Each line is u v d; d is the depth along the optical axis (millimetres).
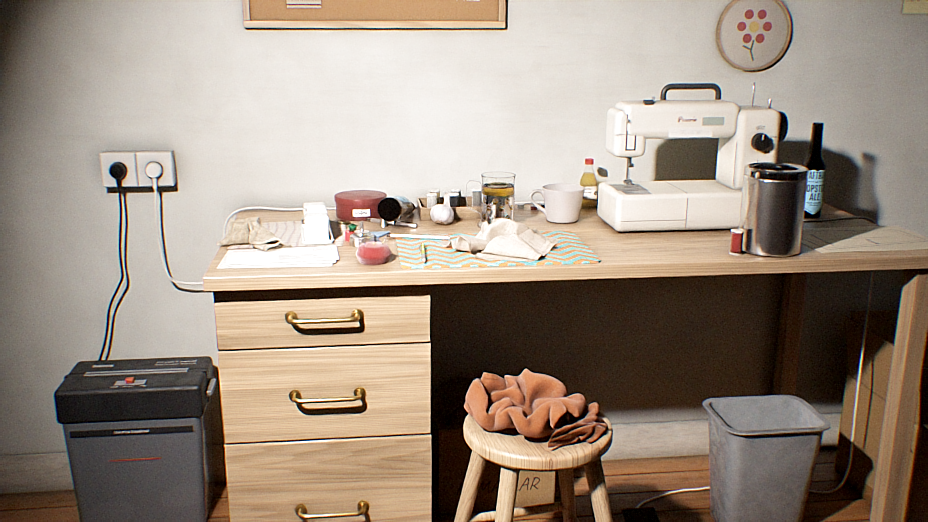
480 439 1721
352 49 2206
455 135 2292
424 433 1874
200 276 2310
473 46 2238
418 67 2236
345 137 2260
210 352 2367
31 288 2267
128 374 2189
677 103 2016
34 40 2115
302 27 2161
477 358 2461
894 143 2439
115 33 2132
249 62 2185
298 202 2290
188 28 2148
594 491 1742
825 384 2612
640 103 2008
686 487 2444
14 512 2311
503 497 1695
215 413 2414
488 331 2444
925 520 2209
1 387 2326
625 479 2484
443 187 2324
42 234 2235
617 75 2300
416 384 1840
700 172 2396
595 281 2443
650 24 2276
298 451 1849
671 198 2021
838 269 1846
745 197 1860
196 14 2142
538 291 2431
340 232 2037
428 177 2312
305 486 1871
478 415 1745
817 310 2546
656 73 2311
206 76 2182
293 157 2258
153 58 2157
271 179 2266
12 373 2319
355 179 2291
